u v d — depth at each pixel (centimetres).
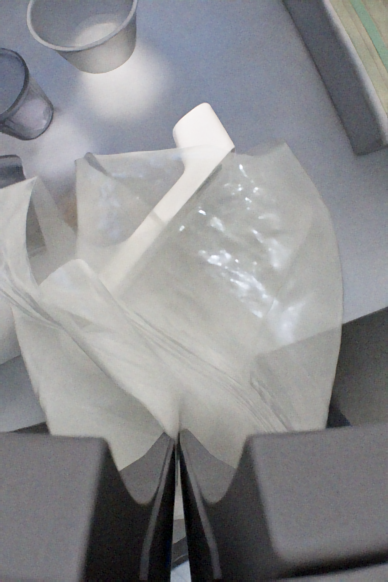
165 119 33.0
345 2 24.1
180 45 32.4
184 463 9.9
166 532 8.4
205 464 8.9
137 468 8.6
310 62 32.0
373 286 33.3
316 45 29.8
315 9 26.7
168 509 9.1
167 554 8.1
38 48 33.0
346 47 24.8
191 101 32.8
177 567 35.9
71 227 34.1
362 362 117.5
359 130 29.6
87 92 33.1
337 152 32.6
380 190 32.6
